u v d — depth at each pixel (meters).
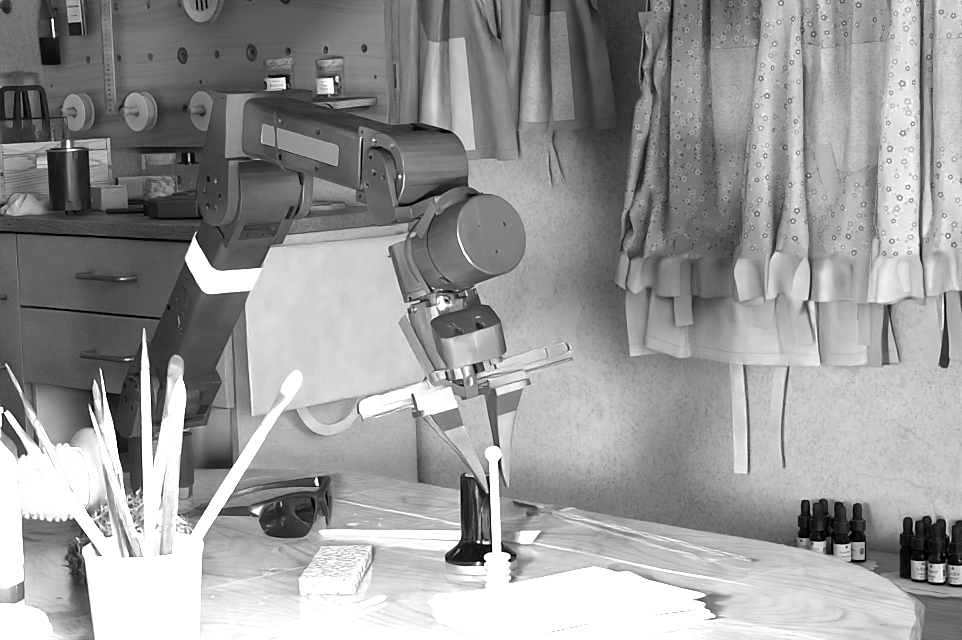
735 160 3.329
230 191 1.872
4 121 4.323
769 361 3.382
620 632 1.542
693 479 3.572
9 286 4.086
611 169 3.626
